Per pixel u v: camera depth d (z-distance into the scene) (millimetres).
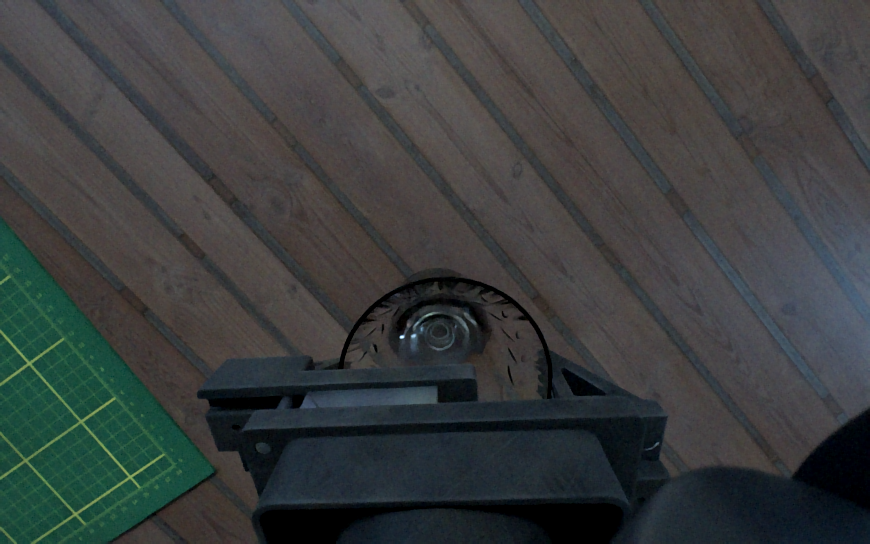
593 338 243
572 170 228
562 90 221
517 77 220
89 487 252
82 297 236
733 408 251
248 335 240
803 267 238
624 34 217
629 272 237
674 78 221
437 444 91
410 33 216
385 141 224
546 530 88
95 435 247
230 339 241
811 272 238
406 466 86
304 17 214
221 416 117
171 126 221
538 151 226
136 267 233
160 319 238
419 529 75
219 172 226
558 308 240
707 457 256
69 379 241
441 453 89
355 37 216
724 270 238
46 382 241
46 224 229
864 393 251
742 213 233
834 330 244
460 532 74
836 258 237
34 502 253
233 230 231
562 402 96
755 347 245
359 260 234
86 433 246
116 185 226
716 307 241
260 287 236
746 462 257
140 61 216
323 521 108
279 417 99
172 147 223
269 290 236
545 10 215
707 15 216
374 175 227
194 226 230
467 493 78
